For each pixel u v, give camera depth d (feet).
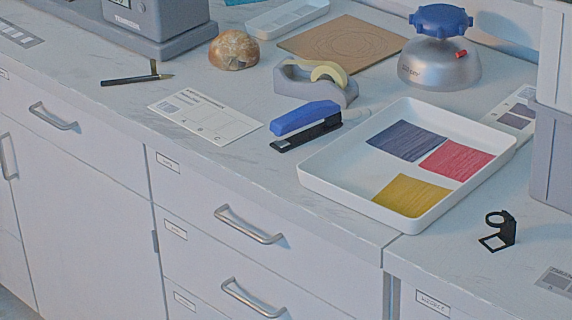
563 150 5.008
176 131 6.022
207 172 5.804
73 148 7.017
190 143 5.901
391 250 4.983
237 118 6.106
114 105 6.319
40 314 8.715
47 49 7.042
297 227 5.556
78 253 7.644
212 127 6.030
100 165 6.837
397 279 5.303
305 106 5.835
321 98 6.188
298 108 5.824
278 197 5.425
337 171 5.568
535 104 5.003
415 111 6.016
